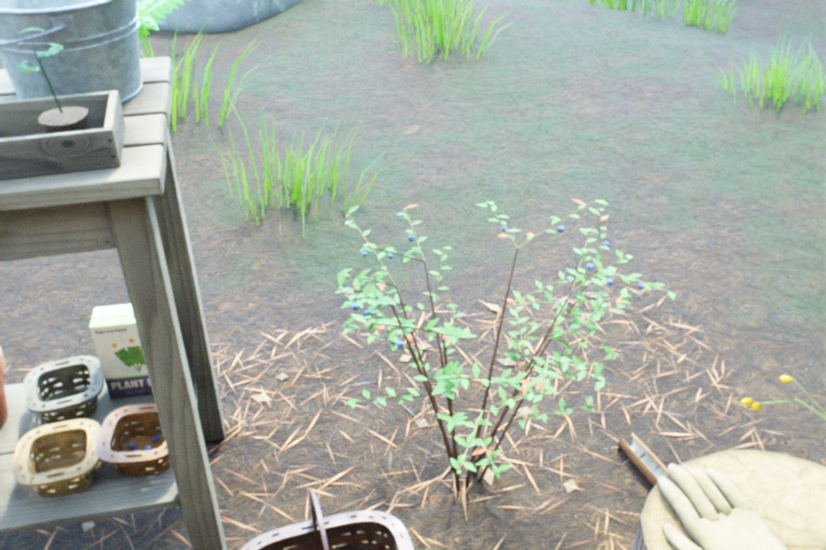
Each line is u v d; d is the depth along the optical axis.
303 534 1.345
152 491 1.346
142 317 1.110
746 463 1.122
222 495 1.592
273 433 1.731
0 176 0.968
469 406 1.795
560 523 1.529
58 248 1.046
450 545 1.490
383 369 1.901
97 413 1.500
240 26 4.132
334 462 1.661
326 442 1.708
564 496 1.582
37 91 1.114
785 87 3.187
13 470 1.308
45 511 1.314
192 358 1.583
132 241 1.045
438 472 1.636
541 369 1.302
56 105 1.060
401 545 1.322
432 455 1.674
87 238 1.047
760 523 1.022
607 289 2.154
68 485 1.326
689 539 1.019
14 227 1.018
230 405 1.804
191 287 1.496
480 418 1.336
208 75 3.227
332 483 1.615
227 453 1.684
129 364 1.493
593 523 1.528
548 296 1.492
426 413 1.778
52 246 1.043
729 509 1.037
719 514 1.032
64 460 1.399
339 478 1.625
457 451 1.648
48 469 1.382
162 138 1.074
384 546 1.389
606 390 1.834
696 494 1.050
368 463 1.658
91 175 0.981
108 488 1.353
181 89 3.170
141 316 1.109
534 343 1.976
